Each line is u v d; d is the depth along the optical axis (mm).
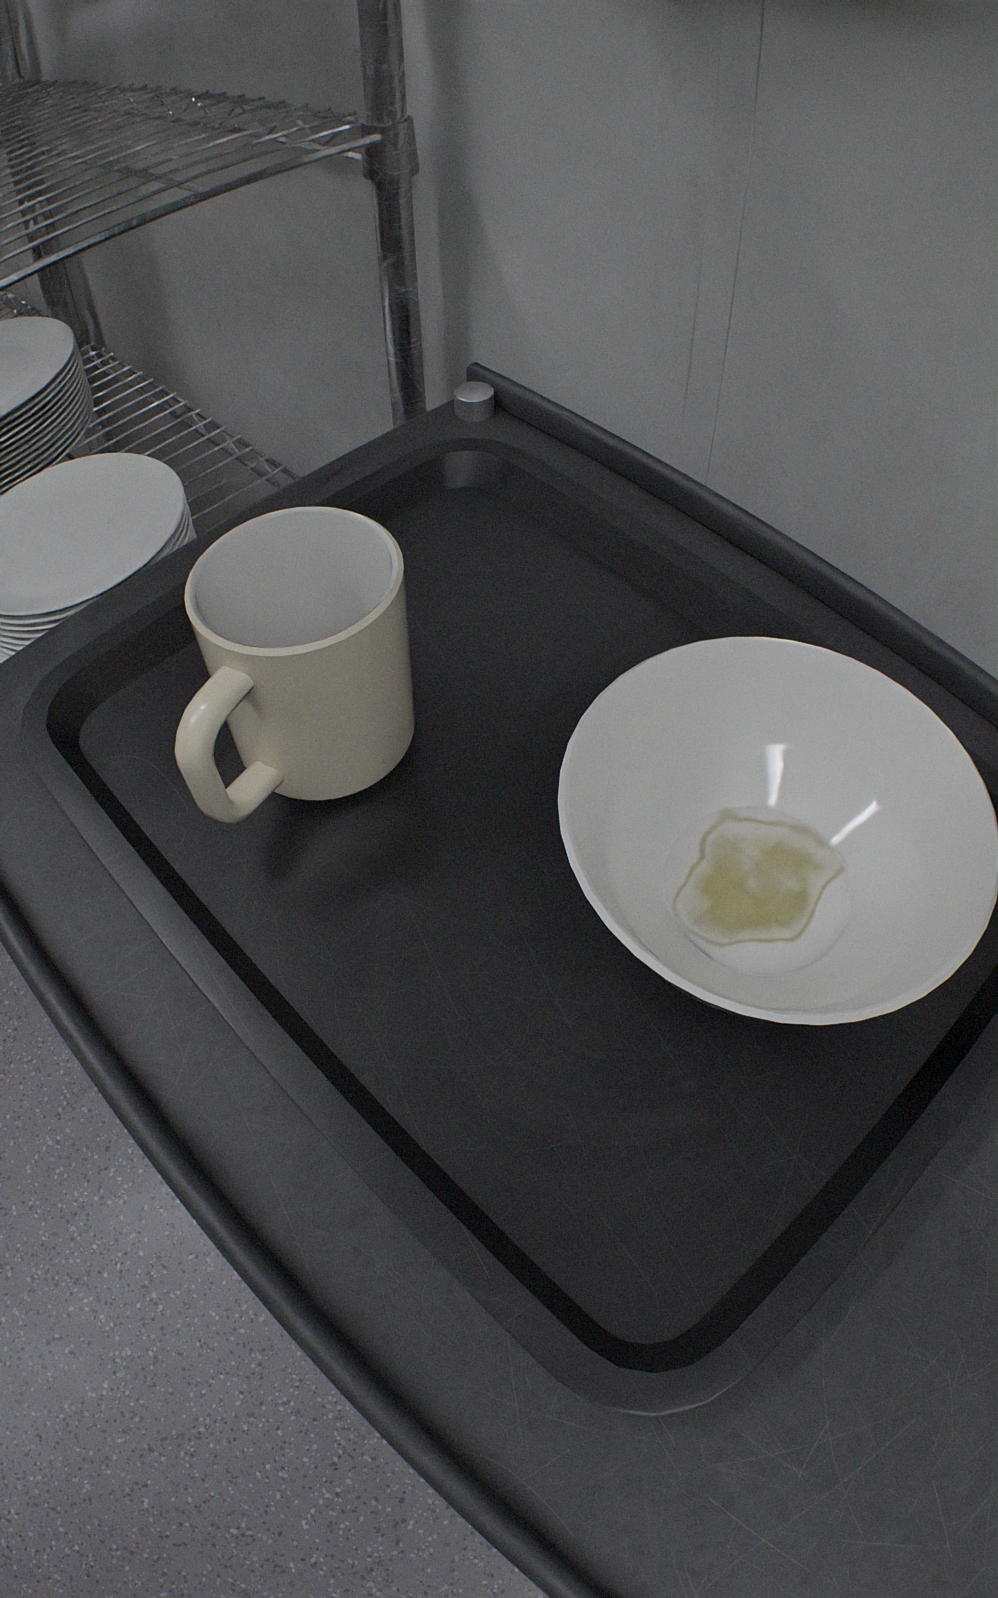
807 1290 285
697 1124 335
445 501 522
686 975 338
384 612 345
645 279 478
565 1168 328
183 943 360
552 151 456
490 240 541
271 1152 336
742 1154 329
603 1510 264
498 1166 329
